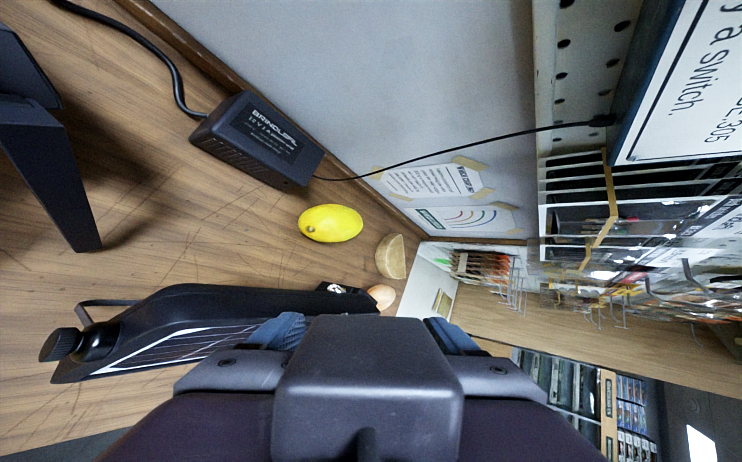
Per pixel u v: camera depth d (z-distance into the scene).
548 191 0.212
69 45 0.176
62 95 0.175
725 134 0.136
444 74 0.208
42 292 0.174
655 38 0.102
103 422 0.204
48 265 0.176
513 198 0.390
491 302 1.305
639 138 0.150
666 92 0.120
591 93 0.178
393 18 0.174
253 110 0.230
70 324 0.186
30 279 0.170
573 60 0.159
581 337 1.070
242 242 0.285
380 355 0.052
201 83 0.242
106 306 0.200
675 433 2.945
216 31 0.211
